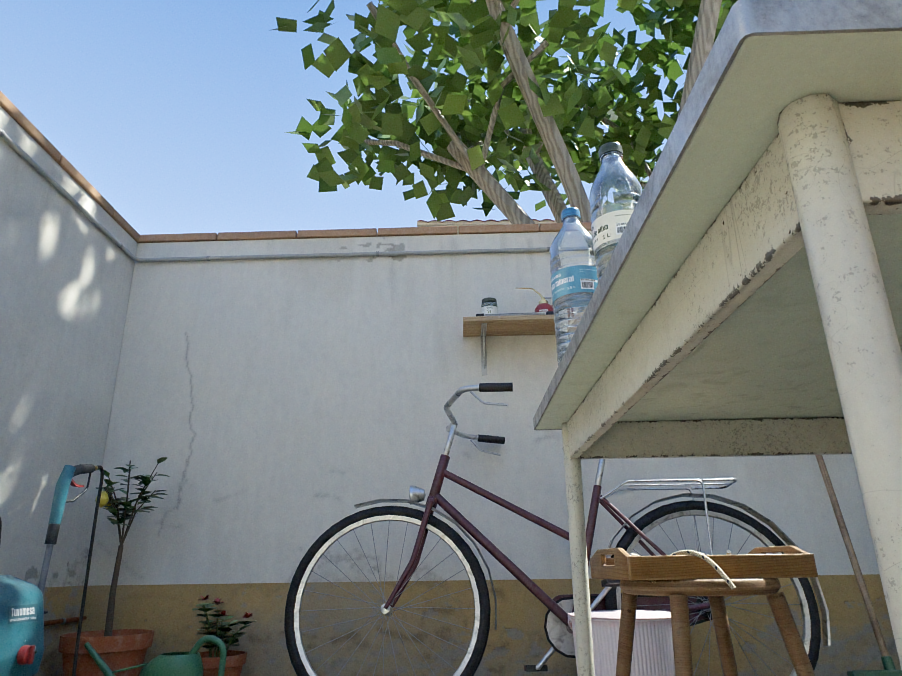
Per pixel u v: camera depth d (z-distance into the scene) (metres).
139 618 2.527
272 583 2.555
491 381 2.806
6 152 2.193
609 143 0.902
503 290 2.948
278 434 2.757
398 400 2.790
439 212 5.387
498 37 4.610
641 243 0.538
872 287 0.326
